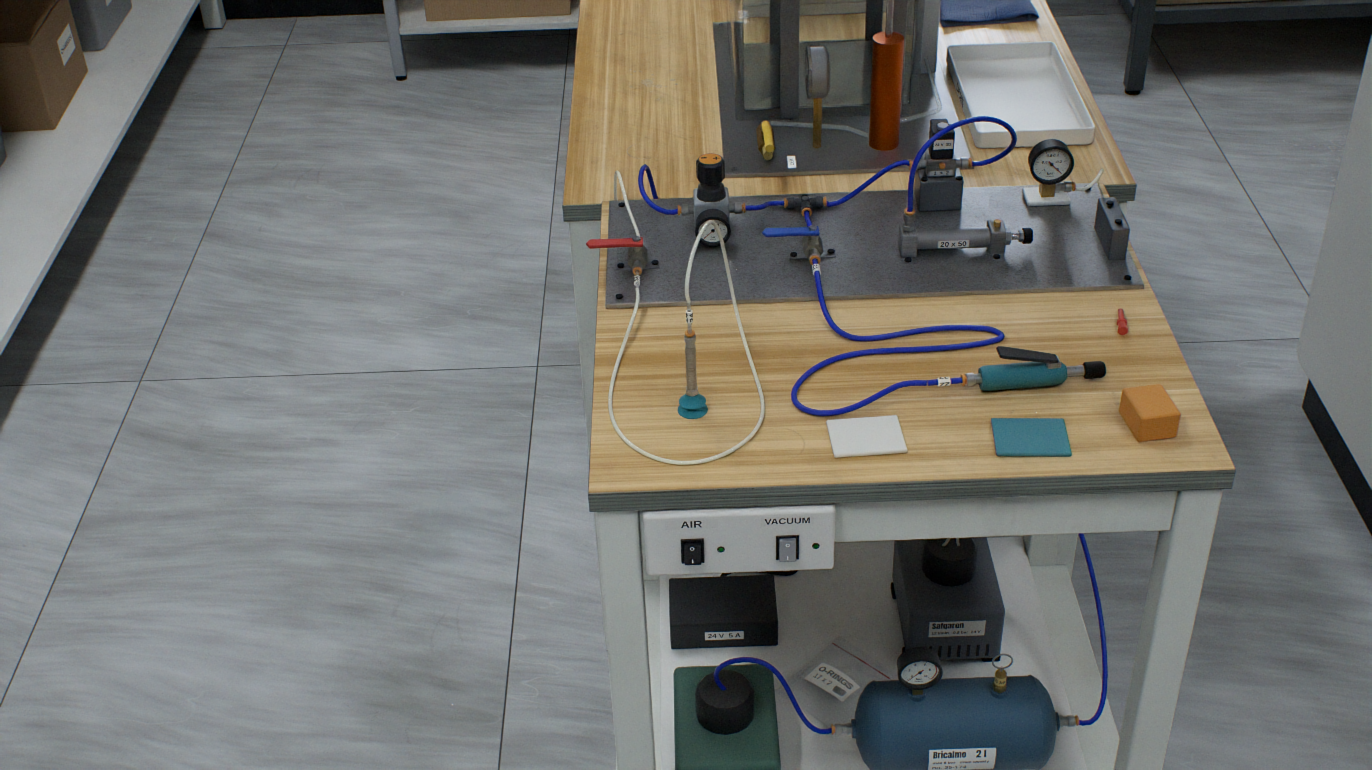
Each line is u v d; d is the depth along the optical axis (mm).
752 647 2087
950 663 2053
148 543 2652
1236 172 3528
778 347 1659
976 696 1822
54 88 3537
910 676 1800
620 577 1553
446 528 2658
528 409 2915
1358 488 2613
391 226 3457
